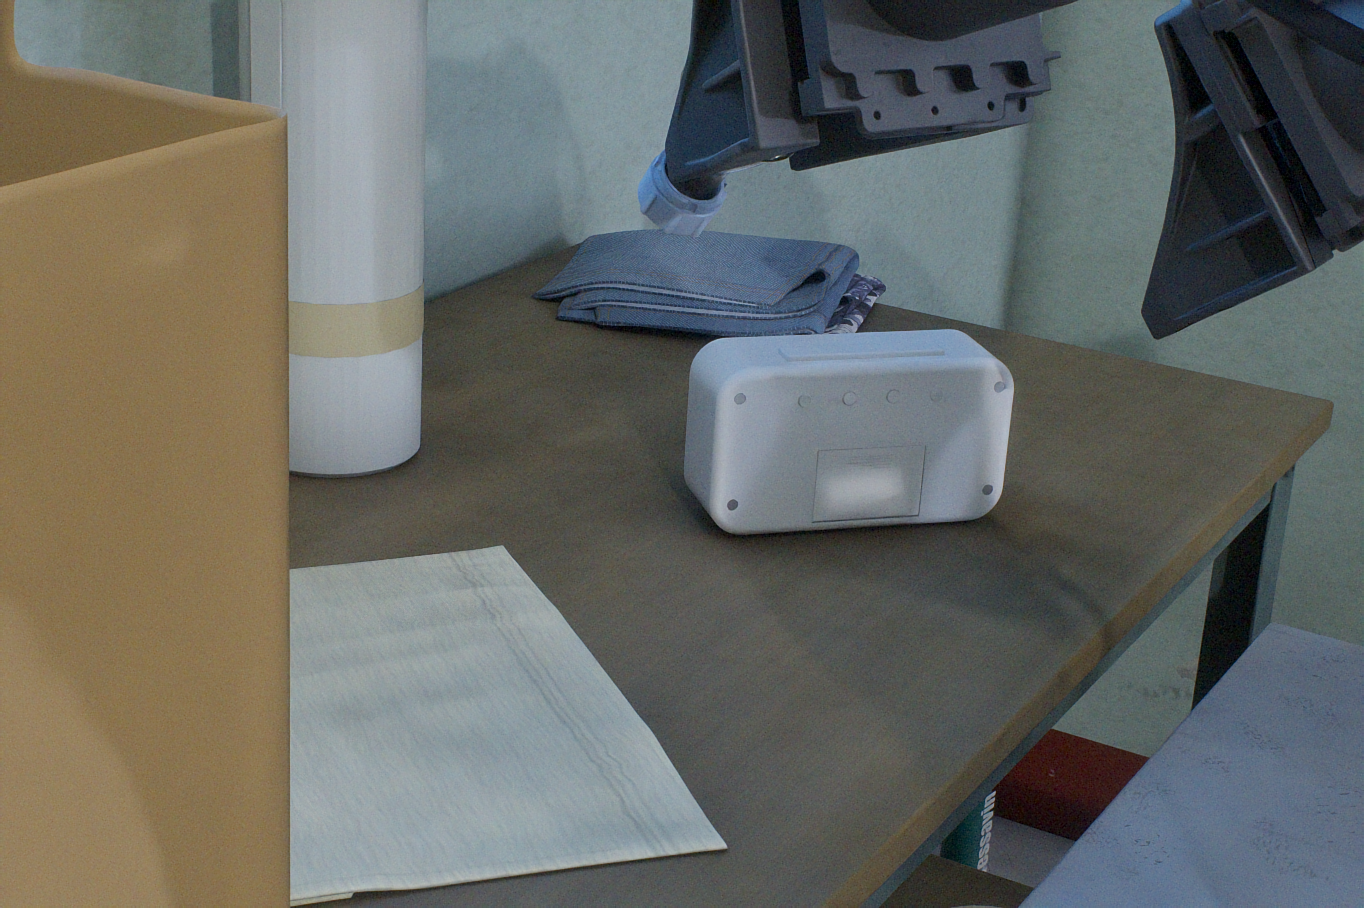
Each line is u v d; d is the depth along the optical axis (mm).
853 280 1335
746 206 1625
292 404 1022
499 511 1011
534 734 813
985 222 2039
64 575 482
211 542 522
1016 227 2110
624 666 877
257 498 532
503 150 1338
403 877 724
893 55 612
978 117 634
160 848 531
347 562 951
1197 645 2146
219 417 514
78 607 488
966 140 1956
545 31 1348
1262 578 1218
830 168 1732
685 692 859
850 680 877
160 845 531
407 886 721
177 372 498
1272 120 789
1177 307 838
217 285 504
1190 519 1050
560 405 1142
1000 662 899
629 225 1486
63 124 548
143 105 534
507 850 743
